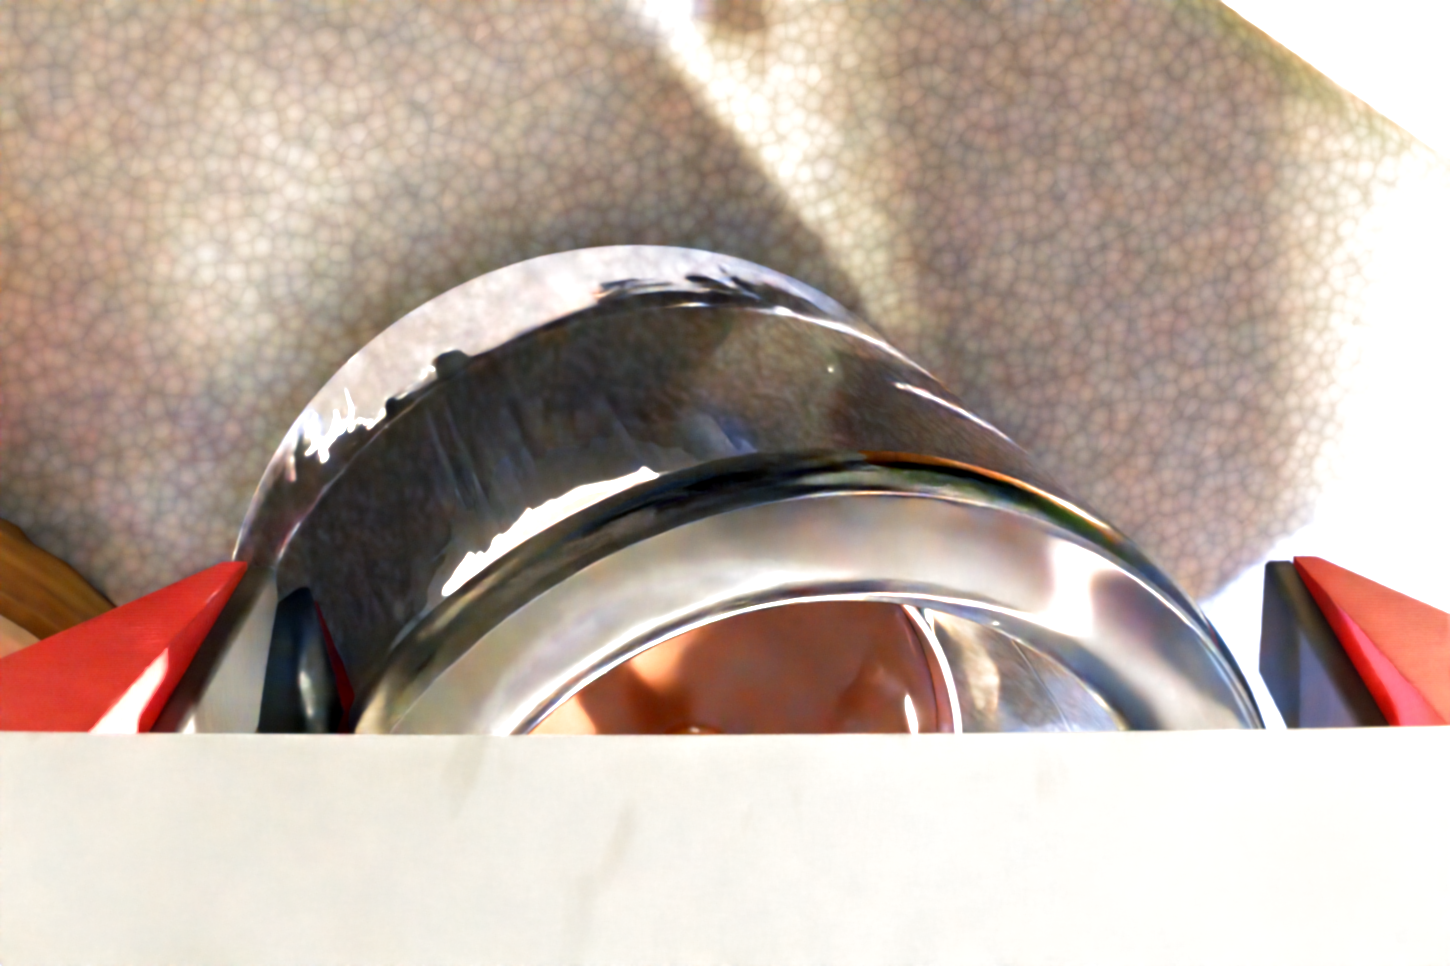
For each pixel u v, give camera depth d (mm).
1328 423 214
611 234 194
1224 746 88
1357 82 315
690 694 178
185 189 184
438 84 187
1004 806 83
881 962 73
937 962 73
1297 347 211
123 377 188
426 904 77
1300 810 82
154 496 191
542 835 81
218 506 193
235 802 84
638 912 76
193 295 187
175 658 146
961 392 205
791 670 179
